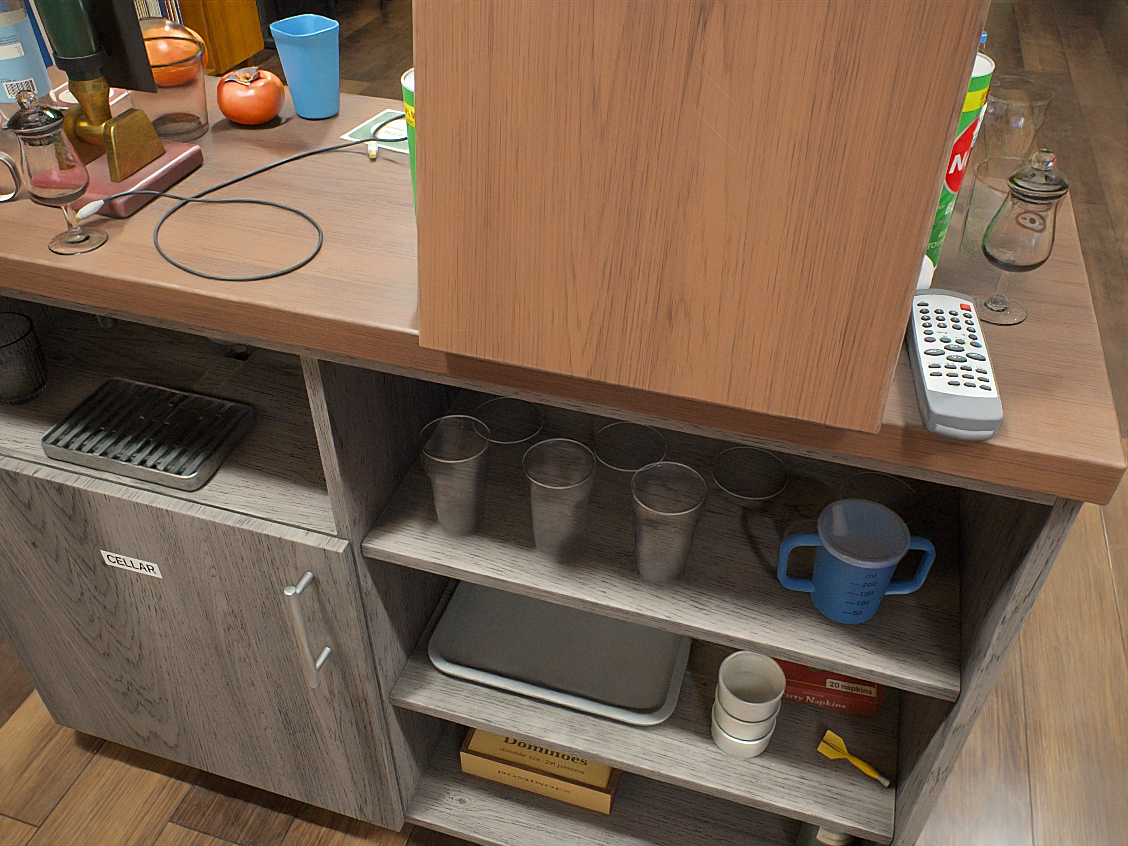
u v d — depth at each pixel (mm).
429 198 673
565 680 1190
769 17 556
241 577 1054
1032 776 1509
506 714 1157
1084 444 669
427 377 811
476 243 678
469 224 673
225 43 3447
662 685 1184
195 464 1034
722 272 636
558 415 1172
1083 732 1570
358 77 3841
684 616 934
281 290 815
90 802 1461
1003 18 4510
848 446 710
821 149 581
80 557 1131
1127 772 1515
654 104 598
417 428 1096
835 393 652
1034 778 1506
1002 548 828
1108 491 668
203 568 1066
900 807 1044
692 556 994
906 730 1100
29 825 1432
